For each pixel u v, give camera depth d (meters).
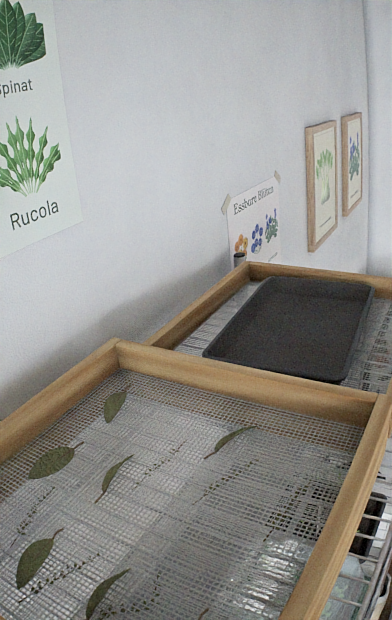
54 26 0.537
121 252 0.737
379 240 2.419
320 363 0.661
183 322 0.759
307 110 1.387
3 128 0.509
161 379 0.597
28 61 0.517
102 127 0.654
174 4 0.743
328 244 1.762
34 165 0.560
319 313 0.796
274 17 1.101
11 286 0.561
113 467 0.458
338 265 1.940
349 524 0.344
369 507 0.930
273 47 1.118
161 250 0.830
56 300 0.631
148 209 0.780
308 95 1.381
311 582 0.288
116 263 0.730
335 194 1.698
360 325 0.689
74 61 0.582
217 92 0.914
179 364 0.573
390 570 1.855
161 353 0.586
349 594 0.748
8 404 0.577
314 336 0.730
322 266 1.728
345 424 0.484
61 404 0.543
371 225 2.407
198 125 0.873
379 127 2.173
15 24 0.485
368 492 0.423
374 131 2.194
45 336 0.622
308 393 0.496
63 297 0.642
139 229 0.767
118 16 0.634
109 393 0.577
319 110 1.489
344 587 0.726
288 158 1.294
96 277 0.695
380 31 1.959
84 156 0.634
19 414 0.493
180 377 0.582
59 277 0.630
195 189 0.897
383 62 2.021
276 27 1.119
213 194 0.959
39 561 0.349
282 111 1.216
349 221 2.021
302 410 0.510
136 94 0.705
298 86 1.299
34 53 0.521
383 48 1.990
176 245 0.869
